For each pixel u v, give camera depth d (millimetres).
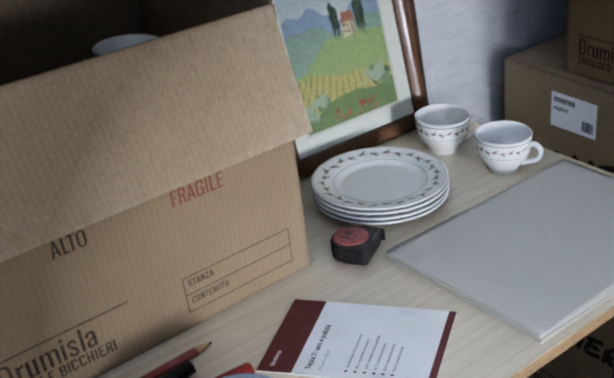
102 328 1063
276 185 1170
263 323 1166
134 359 1111
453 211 1386
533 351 1111
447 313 1172
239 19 1035
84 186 939
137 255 1059
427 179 1390
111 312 1064
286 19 1401
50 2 1169
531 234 1301
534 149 1549
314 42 1444
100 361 1078
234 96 1042
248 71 1050
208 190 1097
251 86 1055
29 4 1151
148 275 1081
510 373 1078
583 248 1269
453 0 1745
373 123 1558
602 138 1751
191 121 1010
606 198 1380
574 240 1286
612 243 1278
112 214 962
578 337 1149
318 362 1096
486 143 1435
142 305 1091
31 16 1158
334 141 1511
